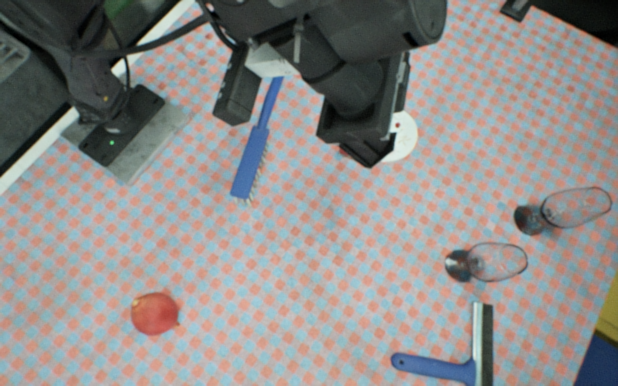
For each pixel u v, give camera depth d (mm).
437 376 549
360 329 588
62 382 554
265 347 576
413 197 660
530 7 791
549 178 678
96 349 569
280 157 679
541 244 638
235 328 584
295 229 637
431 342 584
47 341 571
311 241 631
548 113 722
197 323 585
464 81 741
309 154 682
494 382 568
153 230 630
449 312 599
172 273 608
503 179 675
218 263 615
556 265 627
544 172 681
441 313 598
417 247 632
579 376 773
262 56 291
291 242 629
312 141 691
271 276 610
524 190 669
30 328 577
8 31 1579
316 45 238
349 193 660
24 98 1273
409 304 601
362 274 615
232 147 683
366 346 580
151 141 664
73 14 318
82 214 636
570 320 599
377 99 291
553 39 779
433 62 753
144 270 609
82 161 667
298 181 665
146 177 660
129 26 1513
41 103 1345
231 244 626
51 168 662
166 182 658
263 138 620
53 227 628
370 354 576
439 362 555
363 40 207
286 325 587
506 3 792
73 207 640
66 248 617
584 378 772
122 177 641
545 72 752
